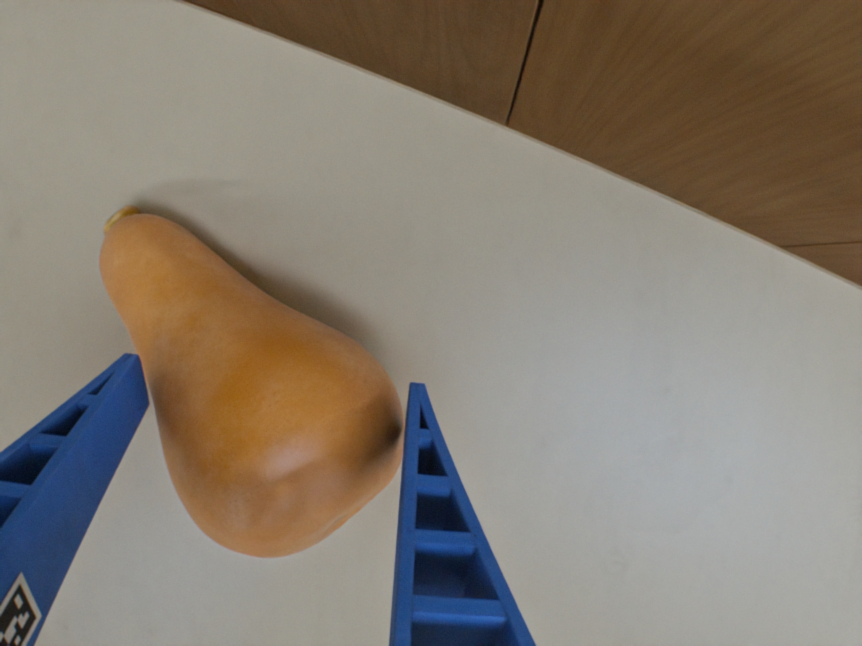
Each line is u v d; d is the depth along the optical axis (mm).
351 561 207
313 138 198
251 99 197
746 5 358
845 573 200
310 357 149
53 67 199
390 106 196
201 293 162
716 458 199
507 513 204
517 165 195
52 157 202
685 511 201
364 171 198
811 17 338
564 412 200
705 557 202
